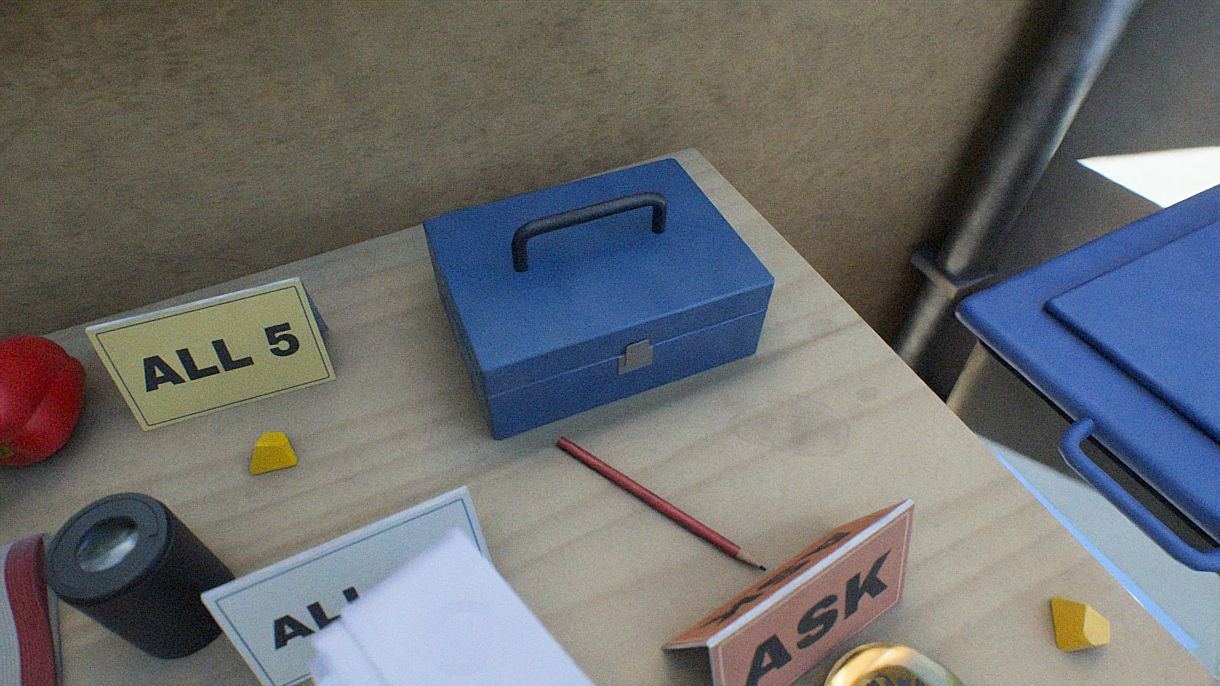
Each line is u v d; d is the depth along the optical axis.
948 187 0.990
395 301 0.547
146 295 0.569
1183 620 0.556
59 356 0.451
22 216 0.486
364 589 0.355
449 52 0.539
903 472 0.447
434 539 0.359
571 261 0.466
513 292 0.448
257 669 0.349
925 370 1.196
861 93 0.774
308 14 0.476
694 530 0.417
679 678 0.367
